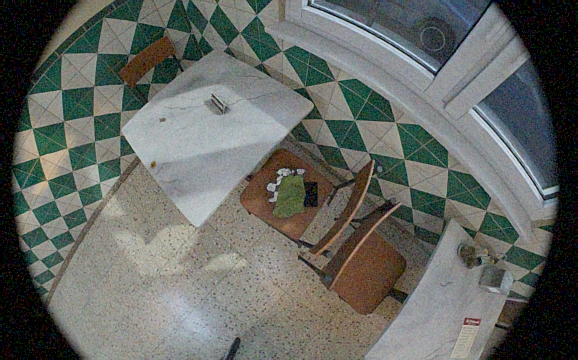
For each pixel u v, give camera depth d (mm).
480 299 539
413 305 560
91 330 975
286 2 576
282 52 801
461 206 698
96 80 758
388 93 550
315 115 1051
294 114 789
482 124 414
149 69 967
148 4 699
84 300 1066
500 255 632
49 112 583
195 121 777
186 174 704
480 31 244
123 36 726
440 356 470
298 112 793
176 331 1090
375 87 567
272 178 1008
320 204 971
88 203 1171
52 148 697
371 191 1264
